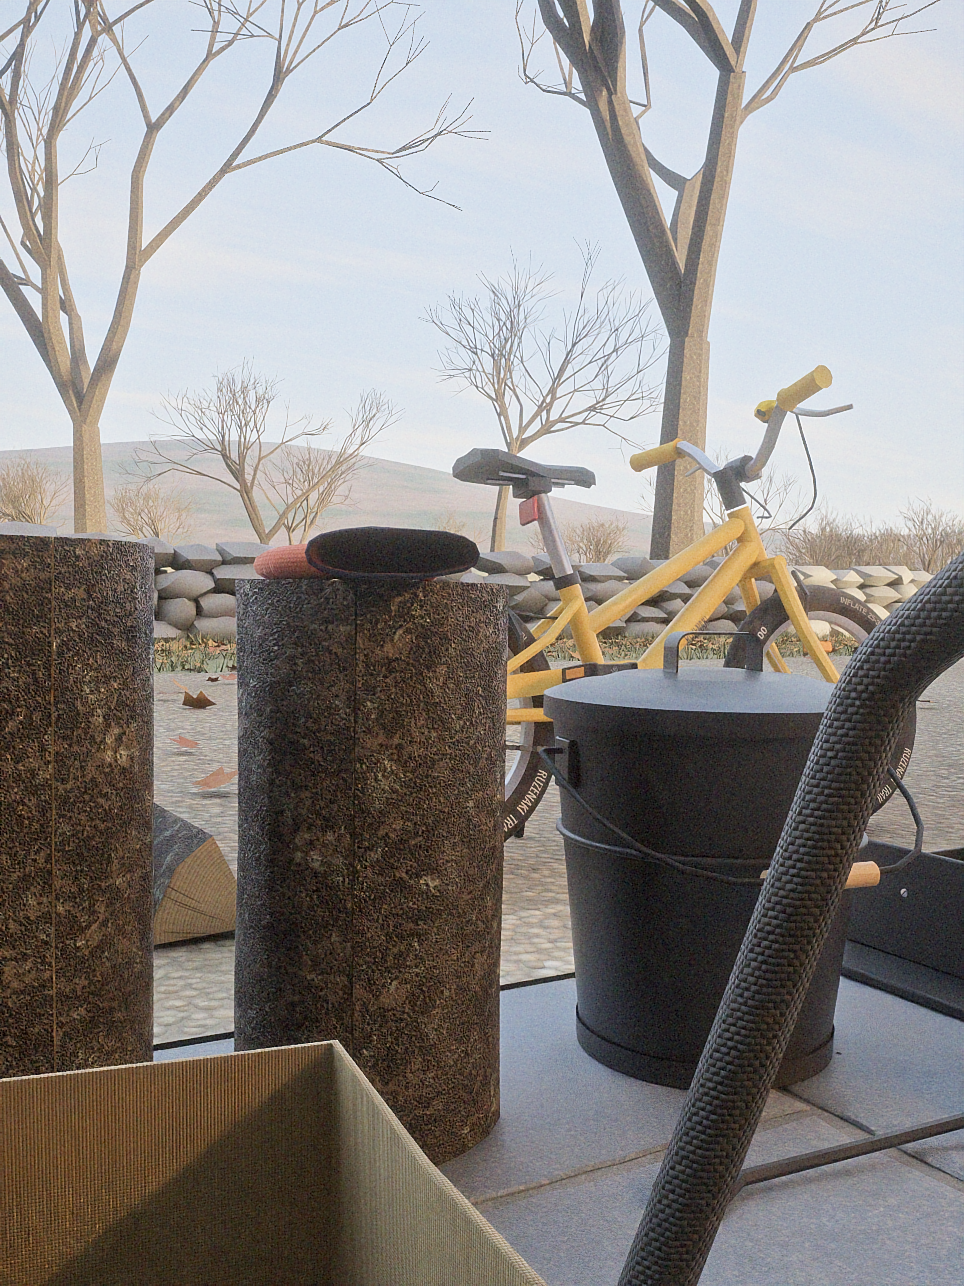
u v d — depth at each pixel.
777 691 0.854
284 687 0.712
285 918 0.719
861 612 1.892
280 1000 0.723
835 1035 0.967
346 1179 0.309
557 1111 0.817
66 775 0.626
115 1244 0.300
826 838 0.176
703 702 0.823
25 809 0.611
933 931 1.105
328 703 0.704
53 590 0.615
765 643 1.810
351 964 0.710
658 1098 0.841
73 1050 0.634
